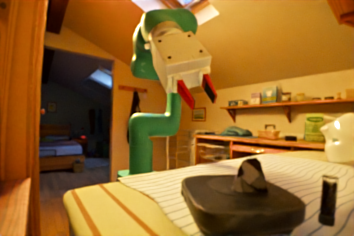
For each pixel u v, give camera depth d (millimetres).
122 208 251
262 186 195
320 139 1421
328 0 422
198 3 1676
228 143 2464
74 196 285
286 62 1679
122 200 279
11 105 376
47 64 3311
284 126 1927
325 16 1135
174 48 302
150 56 598
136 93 2767
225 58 1919
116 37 2142
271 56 1672
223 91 2573
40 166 3321
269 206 170
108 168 3986
